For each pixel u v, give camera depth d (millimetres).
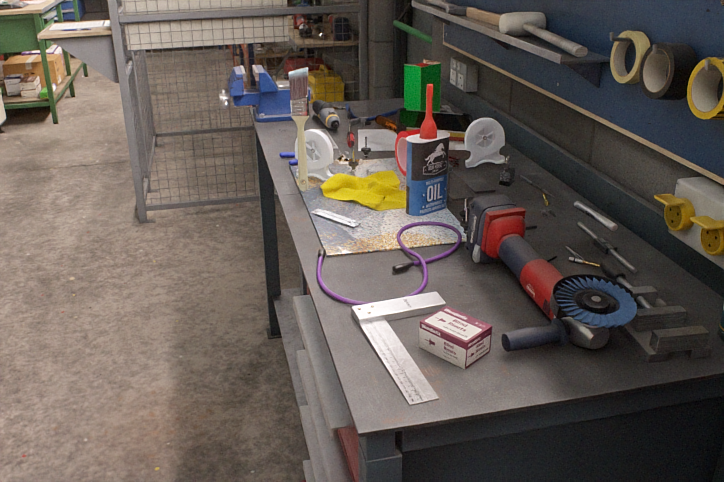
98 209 3921
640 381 967
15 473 2039
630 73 1319
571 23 1573
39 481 2010
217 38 3457
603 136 1535
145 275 3187
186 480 2017
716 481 1161
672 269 1271
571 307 999
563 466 1075
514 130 1924
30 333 2745
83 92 6626
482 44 2088
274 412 2296
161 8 3342
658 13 1265
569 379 974
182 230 3641
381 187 1597
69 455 2112
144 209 3700
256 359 2574
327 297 1194
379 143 1984
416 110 2083
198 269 3236
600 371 990
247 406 2326
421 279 1249
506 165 1646
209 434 2200
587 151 1609
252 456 2108
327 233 1422
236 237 3553
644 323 1049
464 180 1693
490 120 1744
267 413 2292
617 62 1372
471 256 1330
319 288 1223
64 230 3661
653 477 1135
